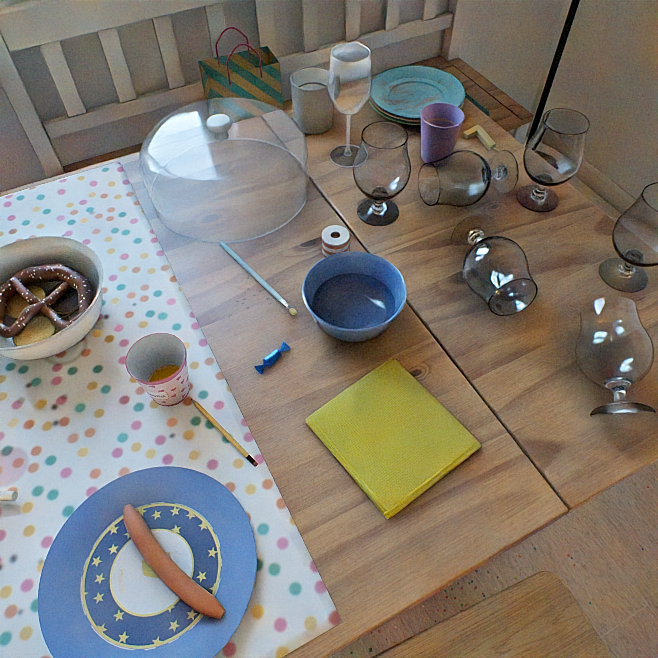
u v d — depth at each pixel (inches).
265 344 31.29
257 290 33.64
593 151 81.28
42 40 48.68
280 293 33.48
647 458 27.12
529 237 36.13
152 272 34.54
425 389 28.98
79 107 54.51
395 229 36.65
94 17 49.28
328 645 22.51
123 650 22.37
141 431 28.16
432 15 65.79
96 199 38.58
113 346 31.26
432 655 32.37
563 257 35.07
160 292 33.58
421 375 30.00
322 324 29.42
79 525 24.97
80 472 26.90
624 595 50.61
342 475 26.73
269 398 29.25
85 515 25.22
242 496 26.14
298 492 26.26
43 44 49.21
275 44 61.13
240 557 24.12
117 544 24.84
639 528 54.12
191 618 23.06
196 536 25.02
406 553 24.59
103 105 55.90
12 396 29.42
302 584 23.86
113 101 57.37
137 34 53.86
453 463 26.58
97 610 23.27
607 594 50.67
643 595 50.60
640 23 67.88
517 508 25.73
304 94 40.06
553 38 80.05
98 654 22.05
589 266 34.60
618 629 49.00
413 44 69.60
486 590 50.95
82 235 36.52
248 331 31.83
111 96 56.92
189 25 55.50
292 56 61.22
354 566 24.29
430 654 32.40
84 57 53.13
